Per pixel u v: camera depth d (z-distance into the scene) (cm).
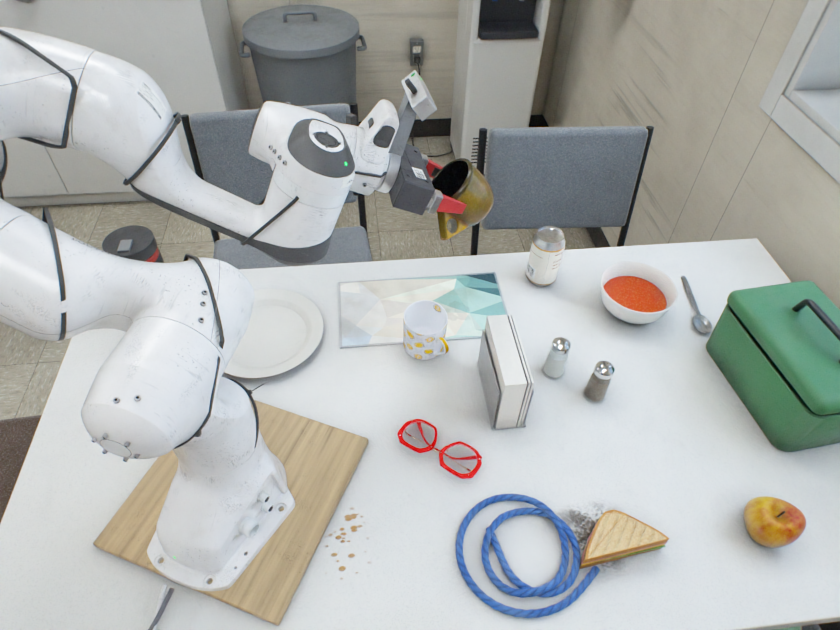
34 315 56.5
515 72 244.4
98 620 78.0
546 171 156.1
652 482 93.4
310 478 91.0
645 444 98.1
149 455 58.0
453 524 88.0
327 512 87.3
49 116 59.8
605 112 228.5
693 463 95.8
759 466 95.7
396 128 77.3
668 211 187.2
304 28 227.3
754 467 95.6
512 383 90.2
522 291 122.5
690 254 131.7
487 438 98.2
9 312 56.4
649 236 200.6
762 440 99.1
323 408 101.6
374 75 278.6
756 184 145.1
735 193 153.4
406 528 87.4
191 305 62.7
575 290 123.0
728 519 89.4
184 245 242.8
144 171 66.2
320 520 86.5
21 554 83.7
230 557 81.1
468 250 244.4
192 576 79.8
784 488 93.1
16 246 55.6
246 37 224.6
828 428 92.1
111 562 83.2
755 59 142.3
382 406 102.2
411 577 82.6
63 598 79.8
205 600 80.0
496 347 95.0
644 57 195.4
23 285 55.5
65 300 56.9
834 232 122.2
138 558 82.2
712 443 98.5
